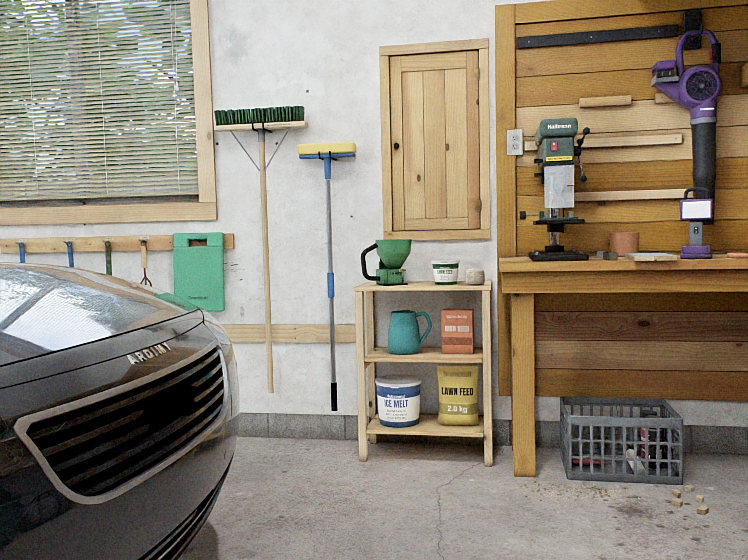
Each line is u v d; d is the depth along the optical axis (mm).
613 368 3125
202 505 1782
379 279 3098
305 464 3070
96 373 1335
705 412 3084
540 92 3089
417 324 3115
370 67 3239
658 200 3034
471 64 3152
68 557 1185
